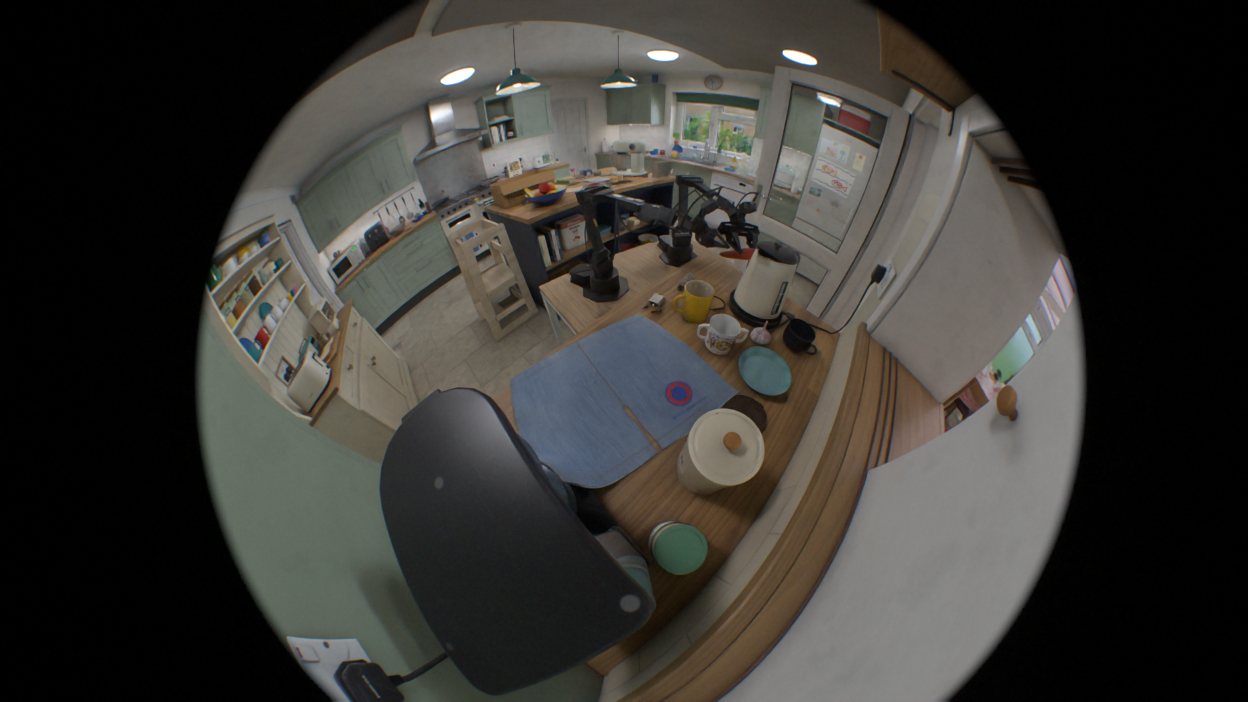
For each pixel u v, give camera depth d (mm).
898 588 79
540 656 84
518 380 560
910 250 280
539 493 150
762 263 532
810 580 188
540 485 153
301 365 390
